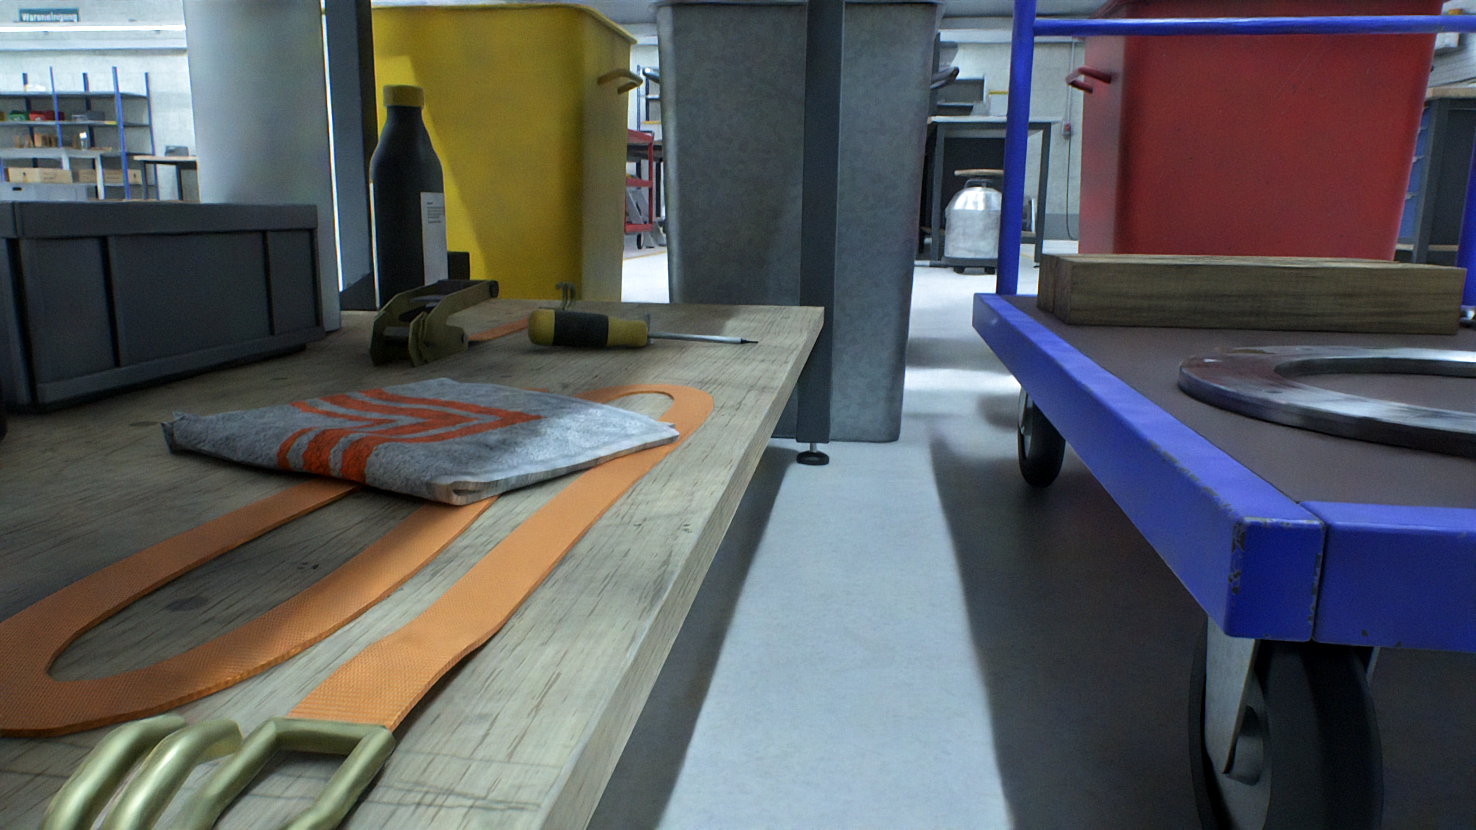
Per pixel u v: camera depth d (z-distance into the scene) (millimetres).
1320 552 351
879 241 1403
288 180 895
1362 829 410
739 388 697
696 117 1398
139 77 13579
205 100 873
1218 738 488
